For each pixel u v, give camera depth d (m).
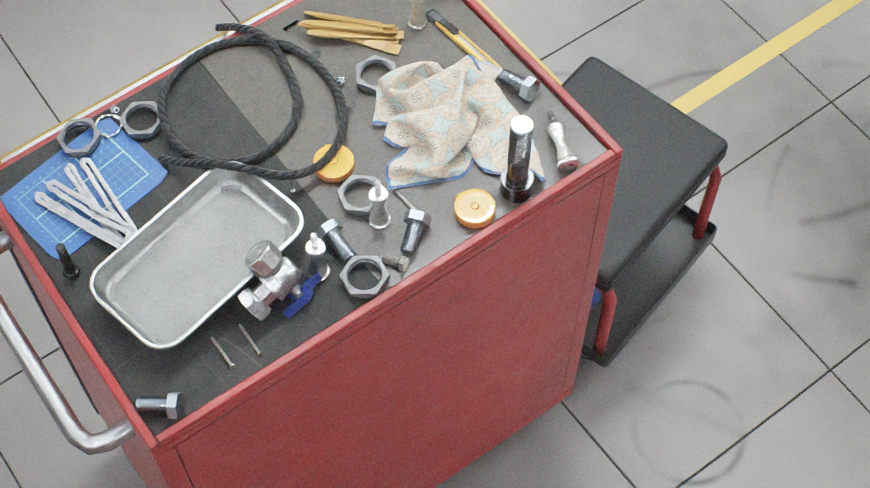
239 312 1.578
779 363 2.512
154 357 1.549
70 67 2.888
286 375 1.559
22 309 2.583
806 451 2.420
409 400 1.857
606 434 2.444
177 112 1.727
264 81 1.750
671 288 2.476
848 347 2.528
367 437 1.863
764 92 2.838
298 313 1.577
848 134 2.783
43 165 1.685
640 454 2.423
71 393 2.492
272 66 1.763
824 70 2.870
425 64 1.726
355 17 1.804
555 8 2.959
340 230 1.623
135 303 1.570
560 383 2.227
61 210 1.644
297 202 1.656
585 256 1.870
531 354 2.030
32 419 2.464
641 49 2.899
